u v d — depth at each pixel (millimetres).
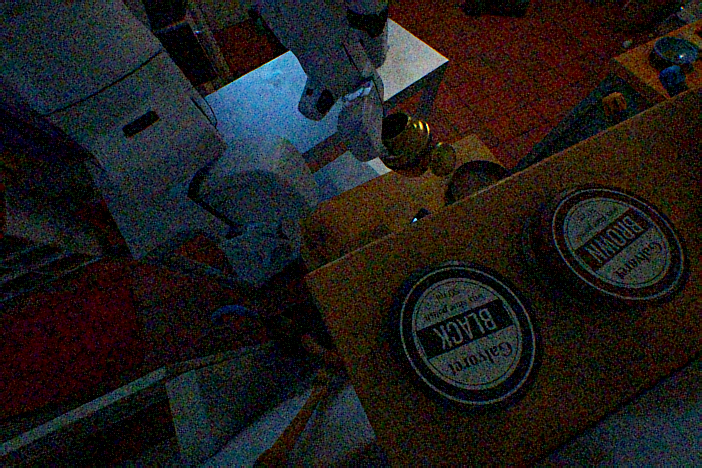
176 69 164
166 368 529
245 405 645
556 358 132
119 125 140
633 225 131
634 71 748
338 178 1304
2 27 108
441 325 119
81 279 1437
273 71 780
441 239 156
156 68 148
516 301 121
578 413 123
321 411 389
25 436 500
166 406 1207
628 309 121
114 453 1153
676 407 112
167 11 202
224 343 1292
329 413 358
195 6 1387
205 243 1482
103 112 138
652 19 1907
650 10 1774
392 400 128
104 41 127
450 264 128
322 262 609
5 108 850
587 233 131
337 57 323
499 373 111
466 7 2029
